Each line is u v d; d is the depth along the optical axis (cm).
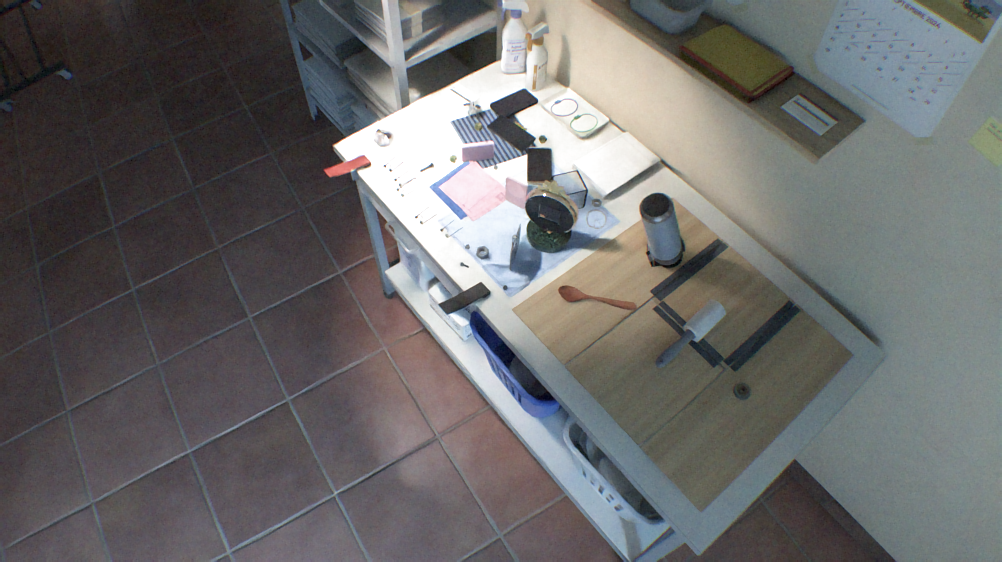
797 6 125.4
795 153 147.3
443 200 177.6
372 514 212.8
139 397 236.6
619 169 180.8
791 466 214.3
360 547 206.6
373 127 195.7
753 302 157.6
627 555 185.7
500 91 204.4
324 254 274.3
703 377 146.3
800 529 206.2
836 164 138.8
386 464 222.9
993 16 92.4
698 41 136.3
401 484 218.7
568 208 156.4
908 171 123.5
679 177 188.1
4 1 410.7
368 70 238.1
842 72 124.8
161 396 237.0
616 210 176.2
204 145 313.6
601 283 161.3
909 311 141.1
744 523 208.4
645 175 183.5
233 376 242.0
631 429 139.6
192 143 314.6
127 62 356.2
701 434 138.5
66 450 223.5
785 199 157.7
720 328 153.6
